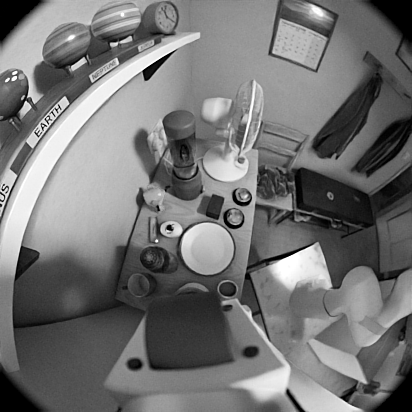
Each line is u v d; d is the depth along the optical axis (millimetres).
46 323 167
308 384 145
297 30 362
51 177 205
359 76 404
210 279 520
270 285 554
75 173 271
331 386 655
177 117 335
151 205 568
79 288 310
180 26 410
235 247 547
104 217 414
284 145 1157
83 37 73
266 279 564
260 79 728
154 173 720
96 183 352
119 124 376
